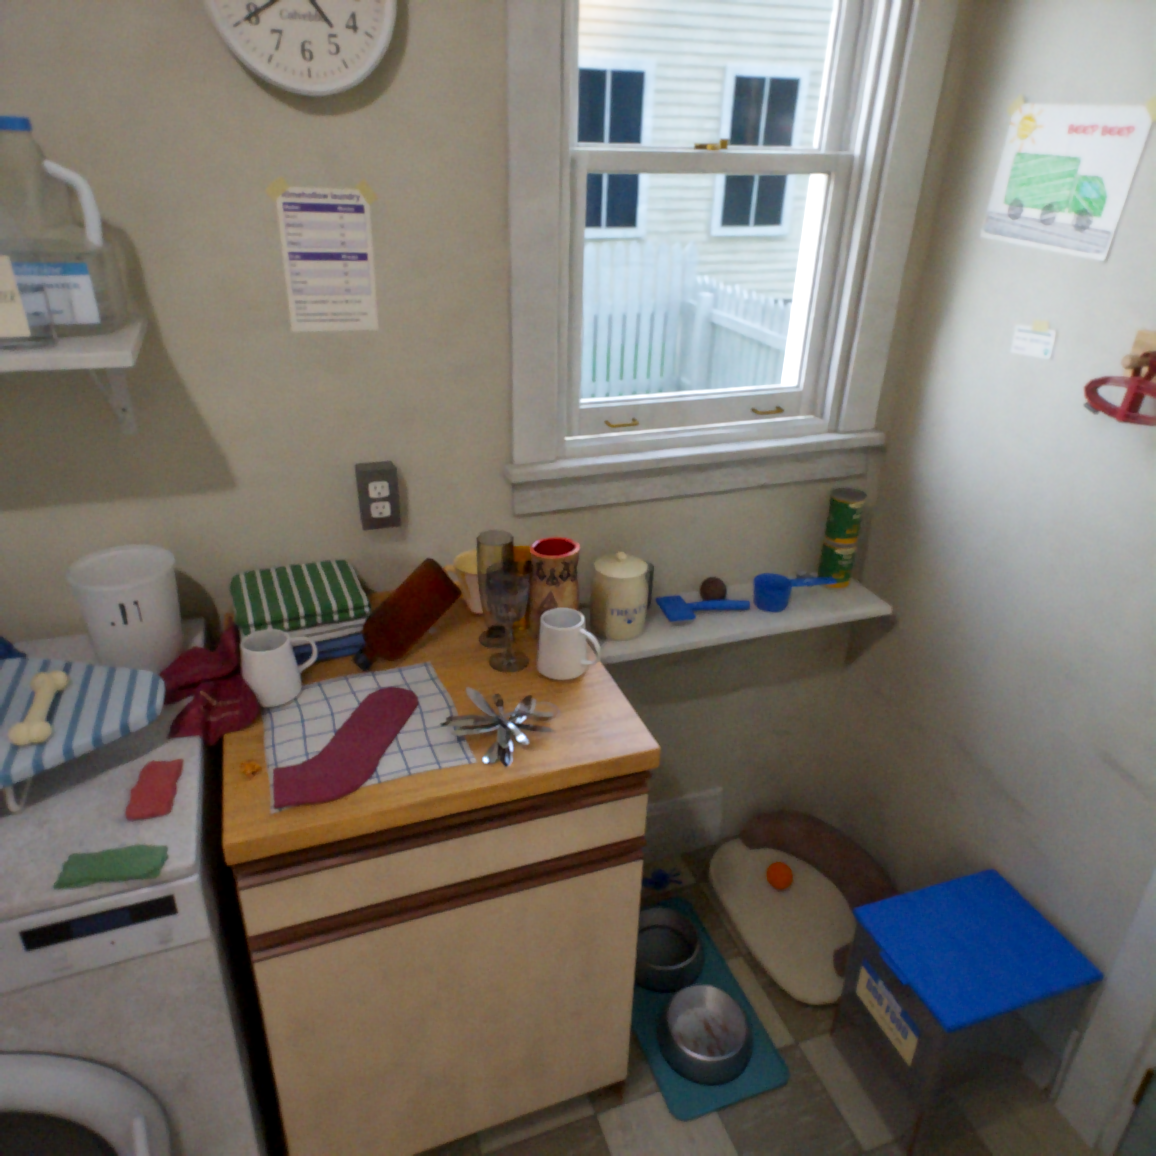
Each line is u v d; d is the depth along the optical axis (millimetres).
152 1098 1200
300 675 1438
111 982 1104
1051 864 1712
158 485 1479
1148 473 1415
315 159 1349
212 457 1488
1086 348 1488
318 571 1550
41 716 1140
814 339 1851
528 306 1542
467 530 1714
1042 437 1592
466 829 1260
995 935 1672
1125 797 1537
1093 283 1462
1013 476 1665
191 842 1091
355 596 1469
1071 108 1461
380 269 1449
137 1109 1167
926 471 1880
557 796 1284
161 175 1292
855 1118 1737
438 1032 1428
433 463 1628
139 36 1217
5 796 1104
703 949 2067
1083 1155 1698
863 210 1709
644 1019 1903
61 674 1219
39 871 1046
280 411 1493
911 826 2093
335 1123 1436
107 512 1470
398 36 1318
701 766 2241
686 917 2075
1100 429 1483
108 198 1283
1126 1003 1579
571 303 1633
